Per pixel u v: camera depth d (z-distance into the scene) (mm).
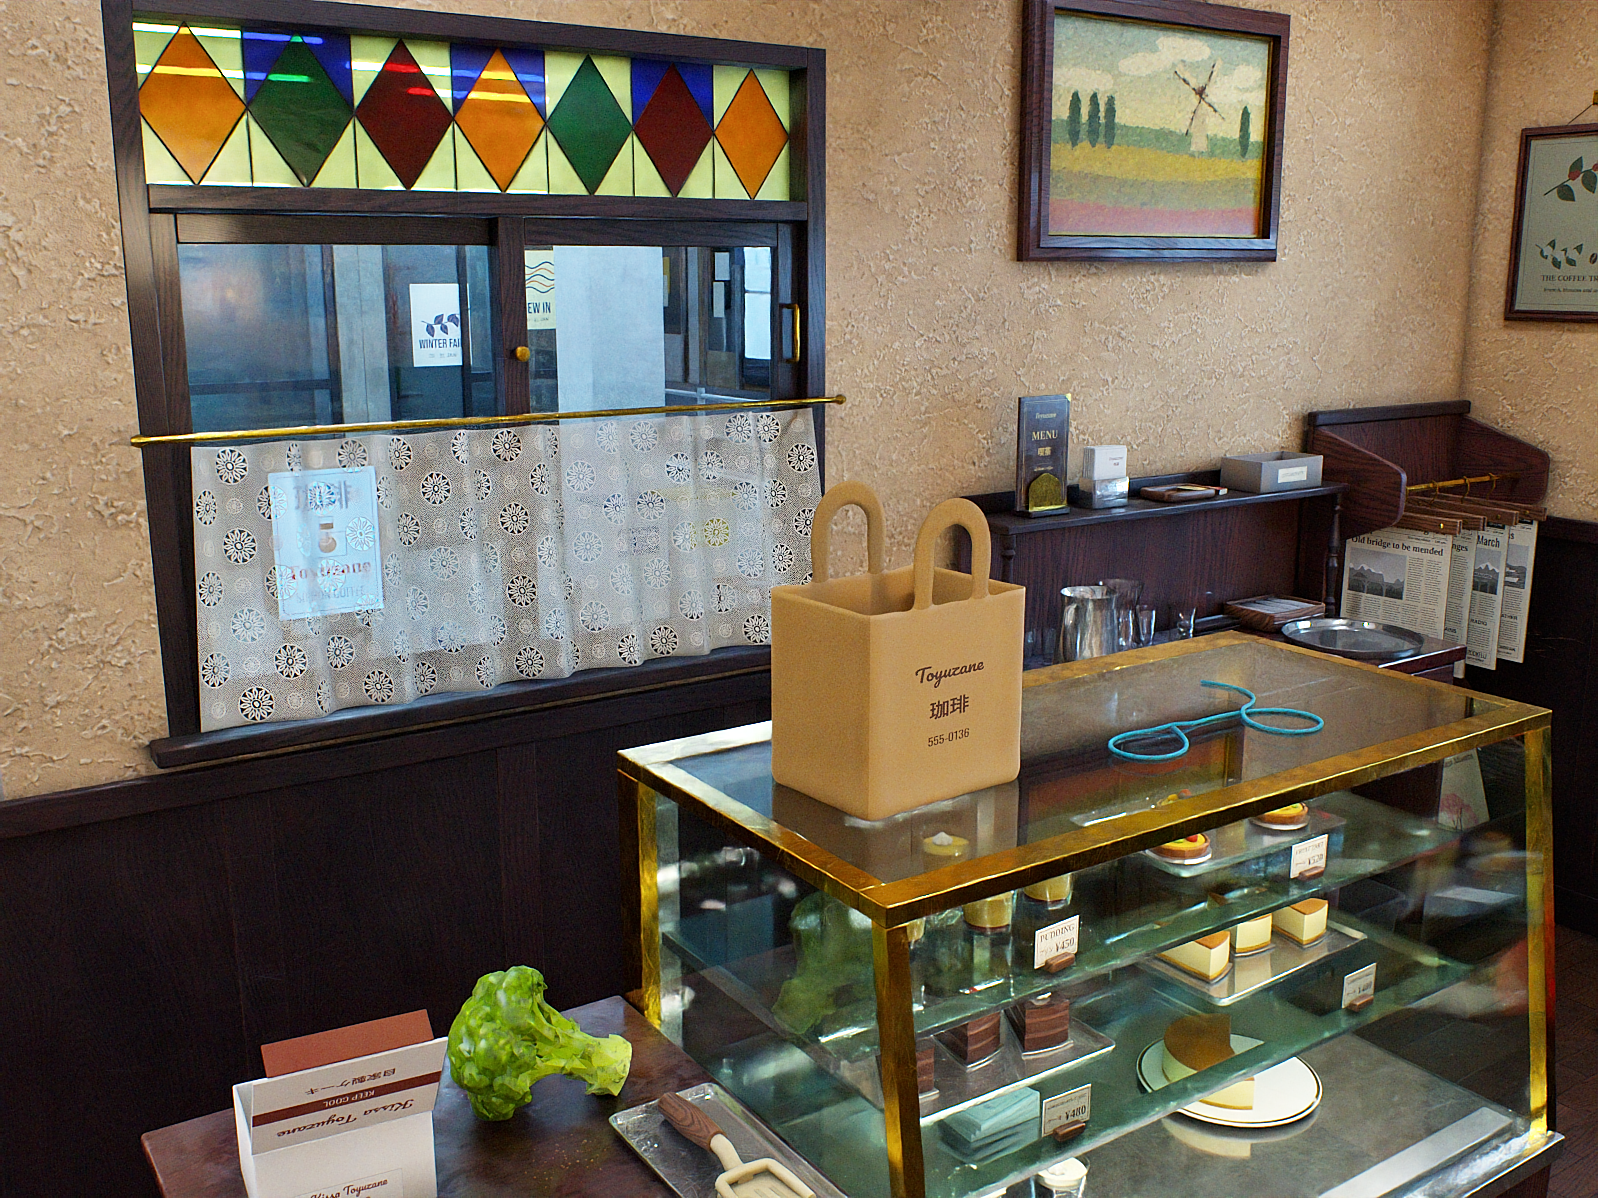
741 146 2640
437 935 2516
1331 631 3345
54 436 2052
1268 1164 1756
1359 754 1597
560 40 2356
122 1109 2268
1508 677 3876
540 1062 1402
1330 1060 1988
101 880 2190
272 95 2186
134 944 2234
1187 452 3350
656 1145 1378
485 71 2358
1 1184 2186
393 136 2296
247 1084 1327
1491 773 3900
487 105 2370
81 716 2139
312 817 2355
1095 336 3125
